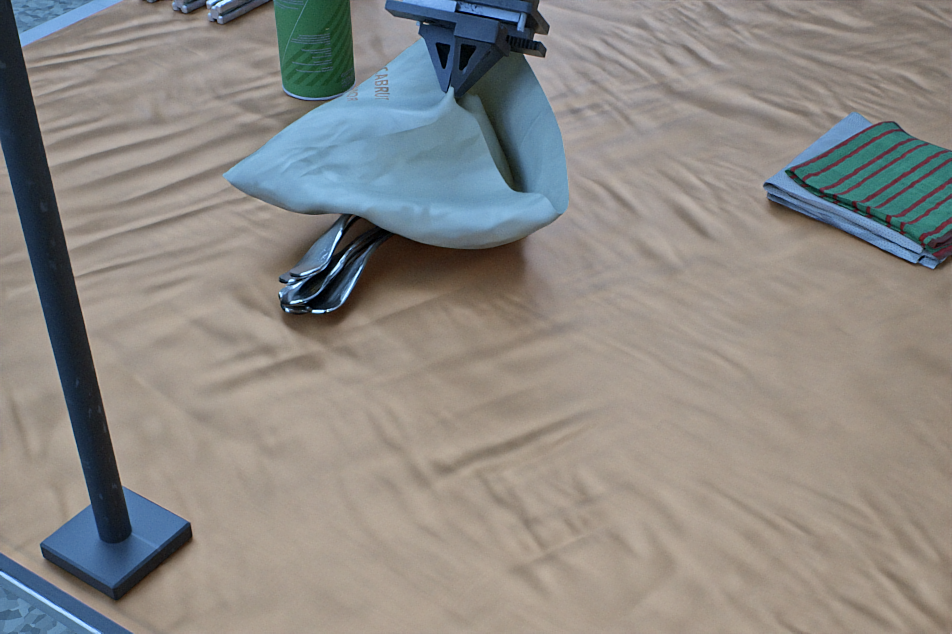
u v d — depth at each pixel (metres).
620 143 1.130
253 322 0.932
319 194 0.955
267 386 0.876
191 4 1.350
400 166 0.996
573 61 1.256
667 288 0.960
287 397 0.867
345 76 1.197
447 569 0.746
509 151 1.048
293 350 0.906
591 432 0.837
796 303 0.944
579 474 0.807
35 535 0.770
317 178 0.966
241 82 1.227
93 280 0.975
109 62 1.263
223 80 1.231
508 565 0.748
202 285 0.969
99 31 1.319
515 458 0.818
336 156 0.989
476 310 0.941
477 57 0.973
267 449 0.827
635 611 0.721
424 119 0.985
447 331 0.922
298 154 0.977
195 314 0.940
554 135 0.981
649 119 1.163
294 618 0.719
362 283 0.969
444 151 1.000
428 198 0.979
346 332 0.922
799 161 1.072
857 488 0.795
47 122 1.169
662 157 1.110
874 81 1.217
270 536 0.768
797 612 0.719
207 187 1.079
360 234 1.021
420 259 0.993
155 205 1.057
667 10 1.346
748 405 0.856
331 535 0.768
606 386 0.873
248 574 0.745
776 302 0.945
